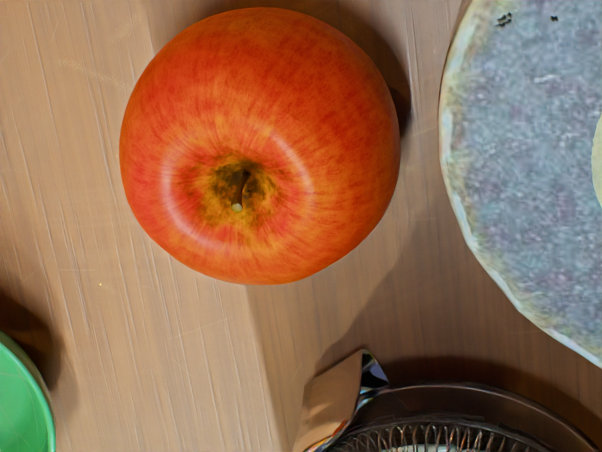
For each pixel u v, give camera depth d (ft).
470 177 0.719
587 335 0.742
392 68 1.024
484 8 0.682
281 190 0.895
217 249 0.920
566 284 0.727
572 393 1.112
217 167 0.912
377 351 1.138
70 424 1.248
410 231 1.081
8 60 1.096
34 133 1.120
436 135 1.040
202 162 0.903
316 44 0.910
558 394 1.116
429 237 1.079
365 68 0.932
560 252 0.716
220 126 0.879
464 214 0.736
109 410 1.231
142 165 0.905
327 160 0.880
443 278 1.093
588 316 0.734
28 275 1.185
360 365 1.108
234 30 0.908
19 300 1.199
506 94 0.689
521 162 0.700
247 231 0.915
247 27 0.910
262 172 0.906
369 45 1.020
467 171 0.717
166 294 1.161
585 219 0.698
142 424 1.229
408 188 1.065
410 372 1.139
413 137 1.045
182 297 1.158
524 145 0.695
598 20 0.656
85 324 1.194
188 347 1.180
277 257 0.914
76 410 1.239
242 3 1.028
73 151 1.120
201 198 0.916
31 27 1.078
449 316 1.107
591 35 0.659
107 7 1.055
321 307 1.131
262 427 1.200
